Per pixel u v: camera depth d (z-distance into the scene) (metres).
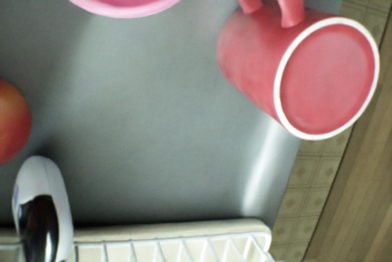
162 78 0.293
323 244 1.725
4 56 0.249
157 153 0.319
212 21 0.286
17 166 0.285
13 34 0.246
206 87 0.308
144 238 0.347
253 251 0.401
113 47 0.271
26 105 0.239
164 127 0.311
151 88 0.293
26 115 0.233
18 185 0.256
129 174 0.319
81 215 0.321
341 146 1.493
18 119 0.224
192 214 0.358
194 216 0.360
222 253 0.388
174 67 0.292
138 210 0.337
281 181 0.376
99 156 0.303
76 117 0.284
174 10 0.274
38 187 0.240
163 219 0.350
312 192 1.549
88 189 0.313
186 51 0.290
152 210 0.342
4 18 0.239
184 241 0.334
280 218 1.552
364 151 1.551
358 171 1.590
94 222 0.328
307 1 0.304
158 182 0.331
